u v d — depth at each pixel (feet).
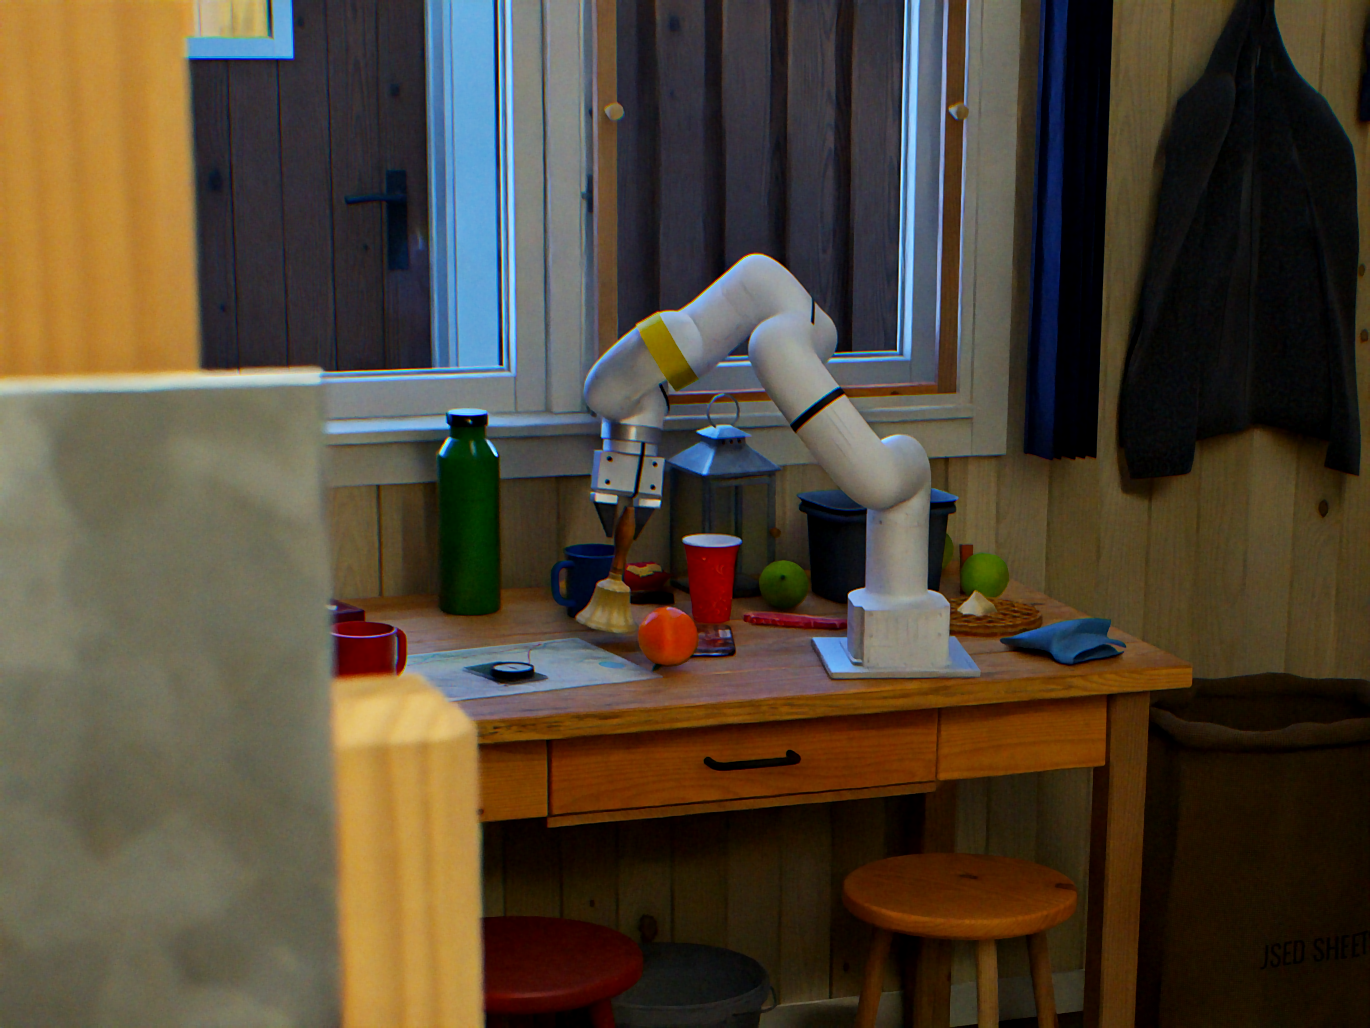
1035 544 16.997
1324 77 16.911
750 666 14.527
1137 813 15.098
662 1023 15.302
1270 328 16.998
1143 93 16.519
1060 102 15.788
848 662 14.490
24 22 1.168
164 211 1.210
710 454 15.576
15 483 1.116
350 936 1.544
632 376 14.328
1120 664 14.794
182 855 1.177
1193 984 16.642
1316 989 16.780
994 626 15.196
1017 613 15.503
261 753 1.178
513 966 13.642
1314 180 16.757
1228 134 16.540
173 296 1.222
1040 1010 15.196
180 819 1.173
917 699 14.320
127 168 1.197
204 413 1.135
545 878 16.405
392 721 1.530
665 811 14.193
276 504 1.155
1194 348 16.618
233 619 1.160
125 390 1.122
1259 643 17.725
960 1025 17.612
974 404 16.600
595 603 14.706
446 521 15.124
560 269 15.706
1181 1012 16.711
